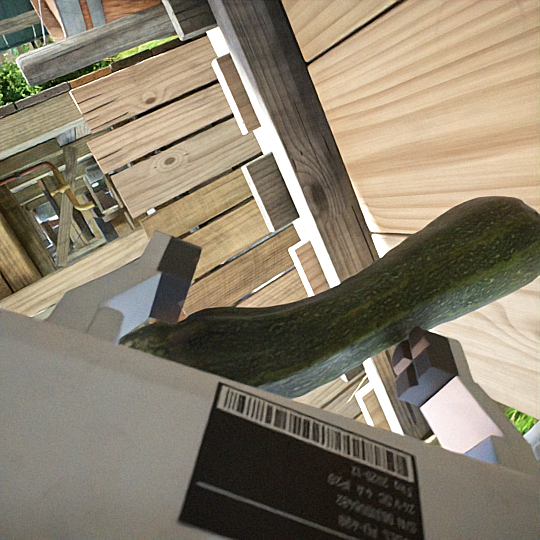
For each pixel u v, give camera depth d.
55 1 1.053
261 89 0.460
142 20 1.092
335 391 1.558
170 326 0.123
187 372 0.081
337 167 0.507
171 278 0.110
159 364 0.080
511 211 0.160
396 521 0.075
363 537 0.071
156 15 1.104
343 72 0.405
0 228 1.186
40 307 1.168
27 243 1.796
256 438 0.076
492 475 0.091
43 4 1.385
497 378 0.435
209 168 1.294
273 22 0.458
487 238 0.152
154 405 0.073
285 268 1.429
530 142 0.284
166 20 1.117
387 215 0.457
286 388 0.122
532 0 0.243
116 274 0.102
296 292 1.454
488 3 0.263
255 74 0.456
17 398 0.066
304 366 0.120
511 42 0.263
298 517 0.069
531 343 0.372
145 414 0.072
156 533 0.061
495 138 0.304
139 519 0.061
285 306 0.135
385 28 0.339
